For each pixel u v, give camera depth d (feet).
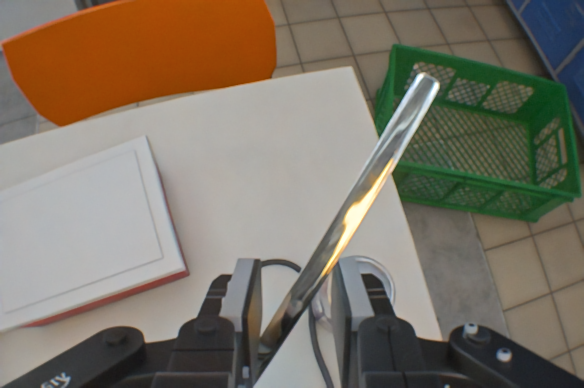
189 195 1.548
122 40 1.828
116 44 1.838
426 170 3.460
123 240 1.228
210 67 2.108
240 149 1.619
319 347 1.366
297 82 1.736
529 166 4.306
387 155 0.397
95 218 1.250
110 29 1.750
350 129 1.661
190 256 1.467
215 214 1.525
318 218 1.528
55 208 1.258
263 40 1.964
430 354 0.263
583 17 3.601
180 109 1.680
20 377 0.204
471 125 4.467
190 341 0.256
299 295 0.384
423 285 1.446
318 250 0.389
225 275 0.392
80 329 1.358
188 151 1.613
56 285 1.170
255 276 0.360
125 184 1.293
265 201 1.546
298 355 1.355
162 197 1.289
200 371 0.226
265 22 1.859
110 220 1.249
